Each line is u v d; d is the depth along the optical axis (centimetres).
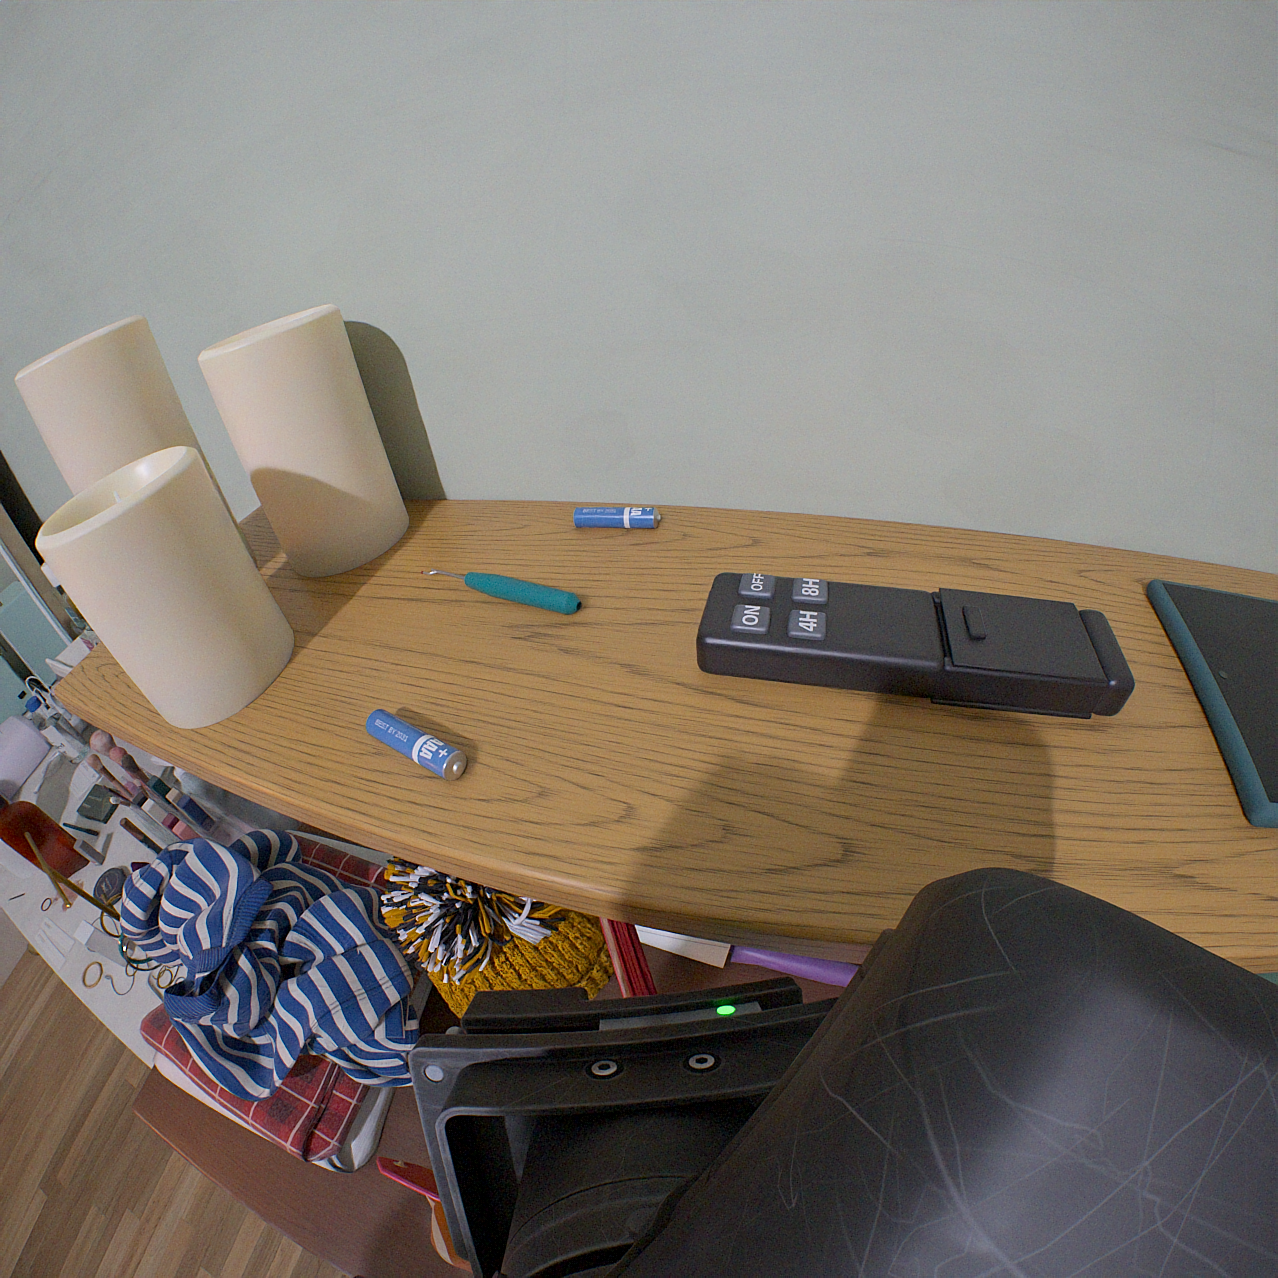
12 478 49.3
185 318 28.8
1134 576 21.8
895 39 13.5
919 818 14.9
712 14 14.5
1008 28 11.9
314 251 24.5
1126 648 18.6
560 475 30.7
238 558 20.2
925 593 19.4
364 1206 33.4
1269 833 11.7
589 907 15.2
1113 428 20.5
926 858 13.9
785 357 23.4
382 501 28.4
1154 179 13.4
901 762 16.4
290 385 22.0
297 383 22.2
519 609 24.1
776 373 24.0
